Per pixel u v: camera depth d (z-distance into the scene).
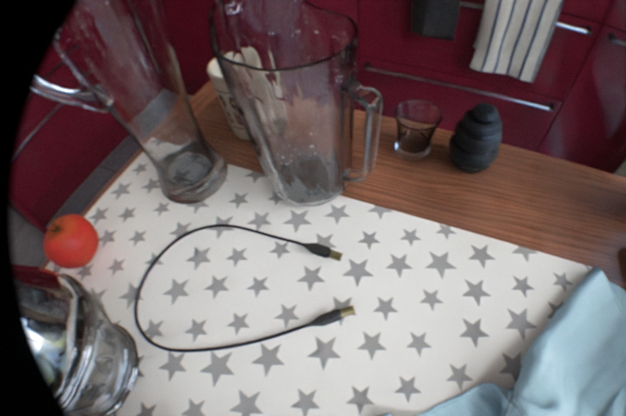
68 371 0.185
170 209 0.388
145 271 0.339
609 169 1.200
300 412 0.265
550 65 0.984
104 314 0.242
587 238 0.367
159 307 0.316
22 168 1.040
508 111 1.174
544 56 0.969
